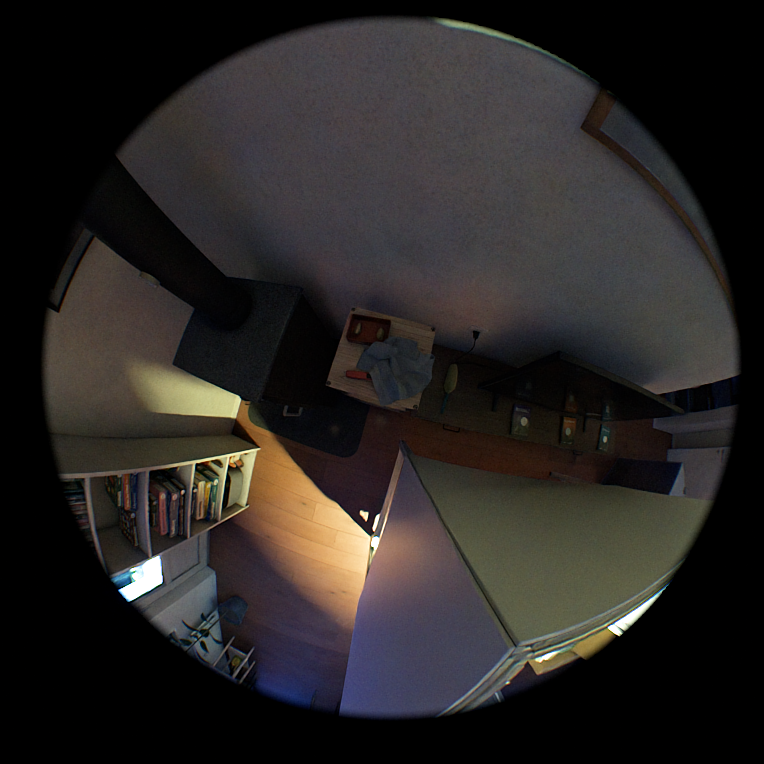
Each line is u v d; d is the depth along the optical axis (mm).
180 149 250
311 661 951
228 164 351
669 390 731
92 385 393
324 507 1469
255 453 1532
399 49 110
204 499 959
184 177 356
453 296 805
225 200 488
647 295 370
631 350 639
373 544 1222
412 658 130
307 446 1578
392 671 136
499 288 671
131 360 616
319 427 1610
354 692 152
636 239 263
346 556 1370
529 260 506
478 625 98
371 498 1498
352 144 319
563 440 1116
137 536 413
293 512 1446
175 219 553
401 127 268
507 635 71
